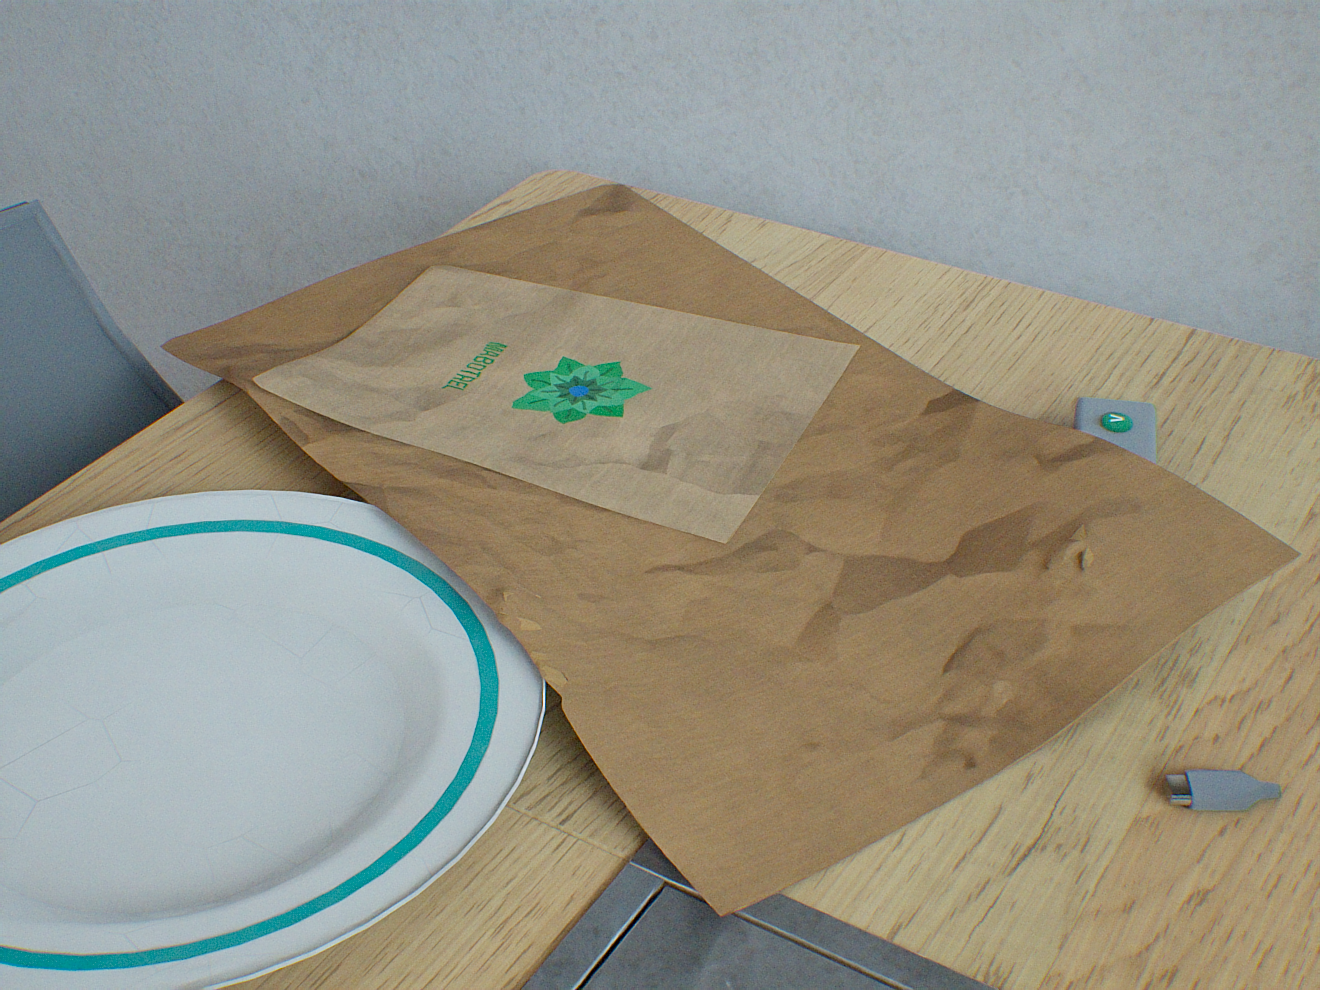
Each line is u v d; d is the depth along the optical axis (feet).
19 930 1.832
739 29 3.228
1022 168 3.068
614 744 2.062
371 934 1.901
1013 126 3.037
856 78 3.151
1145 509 2.333
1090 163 2.996
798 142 3.283
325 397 2.658
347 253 4.083
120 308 4.652
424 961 1.870
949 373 2.781
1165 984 1.824
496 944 1.886
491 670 2.129
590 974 1.869
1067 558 2.278
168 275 4.475
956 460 2.553
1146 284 3.054
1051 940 1.873
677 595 2.332
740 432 2.646
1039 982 1.830
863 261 3.081
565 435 2.643
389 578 2.287
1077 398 2.714
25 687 2.198
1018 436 2.558
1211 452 2.590
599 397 2.734
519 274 3.063
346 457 2.513
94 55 4.203
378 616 2.257
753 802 2.031
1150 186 2.960
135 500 2.555
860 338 2.861
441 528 2.336
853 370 2.786
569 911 1.920
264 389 2.659
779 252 3.114
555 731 2.147
